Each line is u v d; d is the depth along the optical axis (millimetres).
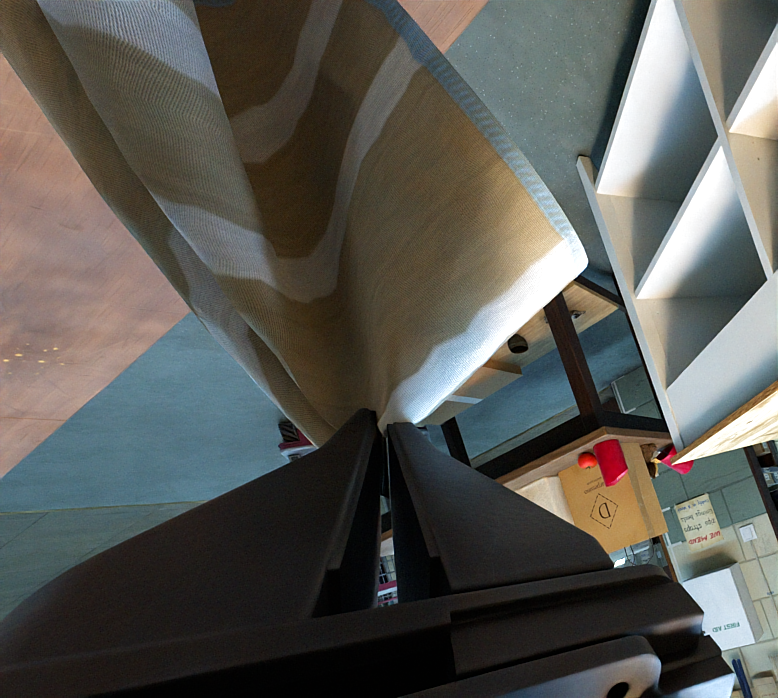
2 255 253
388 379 104
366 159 110
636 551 5301
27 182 226
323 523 66
